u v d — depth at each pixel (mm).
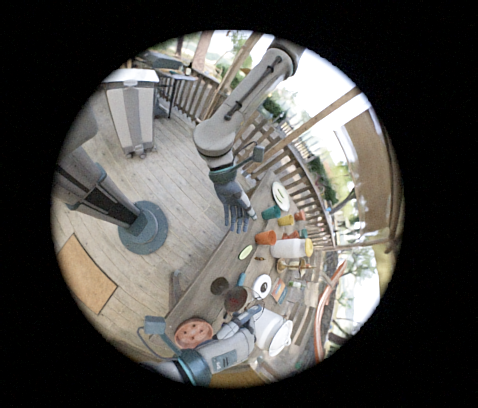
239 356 67
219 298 346
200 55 1647
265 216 583
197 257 1028
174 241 957
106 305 361
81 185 141
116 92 219
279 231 670
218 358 59
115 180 737
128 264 640
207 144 154
